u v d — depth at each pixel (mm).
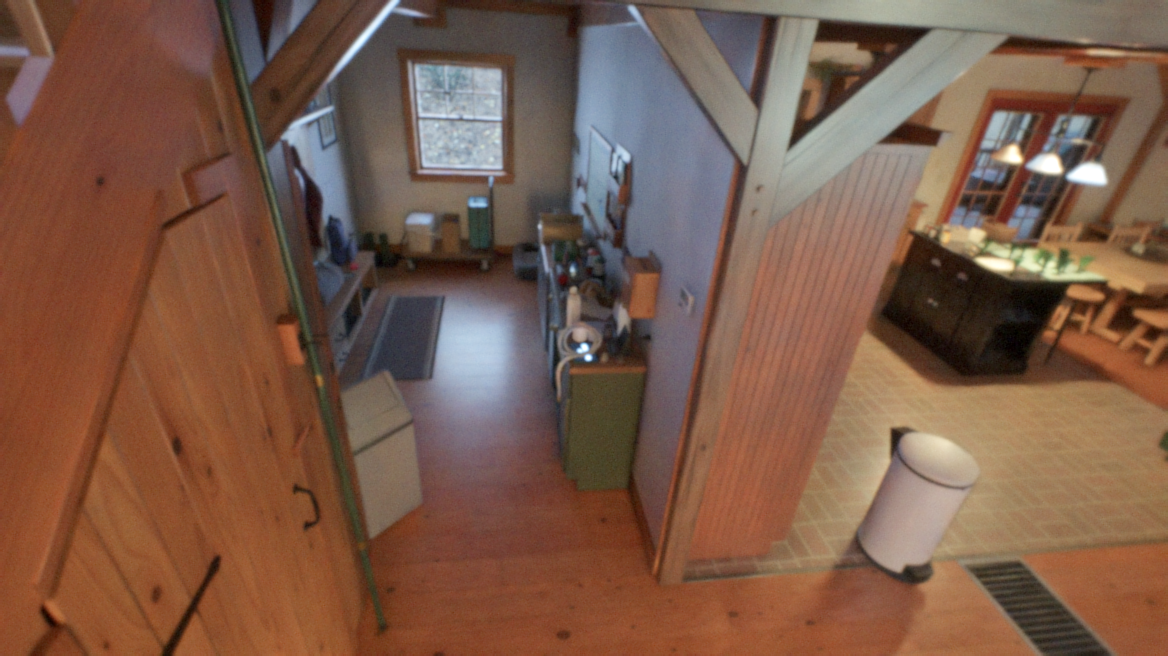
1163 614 2652
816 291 2028
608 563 2717
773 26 1456
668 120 2395
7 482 703
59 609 777
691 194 2109
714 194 1878
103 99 878
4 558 697
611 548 2798
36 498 746
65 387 796
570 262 4111
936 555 2884
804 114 6048
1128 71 6295
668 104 2392
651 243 2693
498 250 6367
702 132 1985
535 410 3781
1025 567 2873
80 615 810
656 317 2617
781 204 1702
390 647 2286
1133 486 3461
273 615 1474
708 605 2547
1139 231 5928
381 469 2626
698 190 2032
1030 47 2613
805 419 2360
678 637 2401
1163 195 6636
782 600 2593
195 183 1123
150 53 996
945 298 4725
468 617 2424
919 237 4985
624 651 2331
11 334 710
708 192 1933
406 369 4123
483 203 5680
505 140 5766
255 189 1439
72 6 823
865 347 4890
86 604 822
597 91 4204
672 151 2342
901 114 1607
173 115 1063
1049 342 5204
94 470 841
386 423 2567
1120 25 1551
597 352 2831
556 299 3368
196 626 1111
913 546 2657
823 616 2533
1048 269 4334
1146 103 6527
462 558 2691
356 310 4629
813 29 1450
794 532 2964
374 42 5161
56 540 769
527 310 5133
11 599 707
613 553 2771
